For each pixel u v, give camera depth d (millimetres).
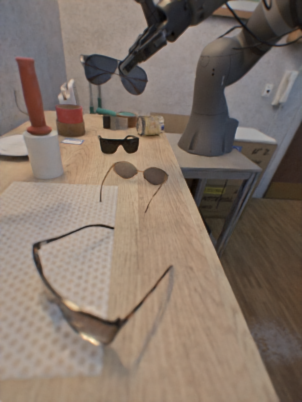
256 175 897
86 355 208
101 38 1270
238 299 1115
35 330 222
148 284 280
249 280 1223
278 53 1352
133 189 483
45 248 316
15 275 274
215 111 859
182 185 520
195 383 197
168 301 263
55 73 1177
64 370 197
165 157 665
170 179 542
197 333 234
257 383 201
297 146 1717
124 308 250
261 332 983
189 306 260
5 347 207
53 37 1123
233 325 245
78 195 442
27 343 212
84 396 183
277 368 868
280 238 1564
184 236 365
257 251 1428
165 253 329
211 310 258
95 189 468
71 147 665
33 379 189
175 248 340
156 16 413
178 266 310
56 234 342
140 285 278
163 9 398
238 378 203
